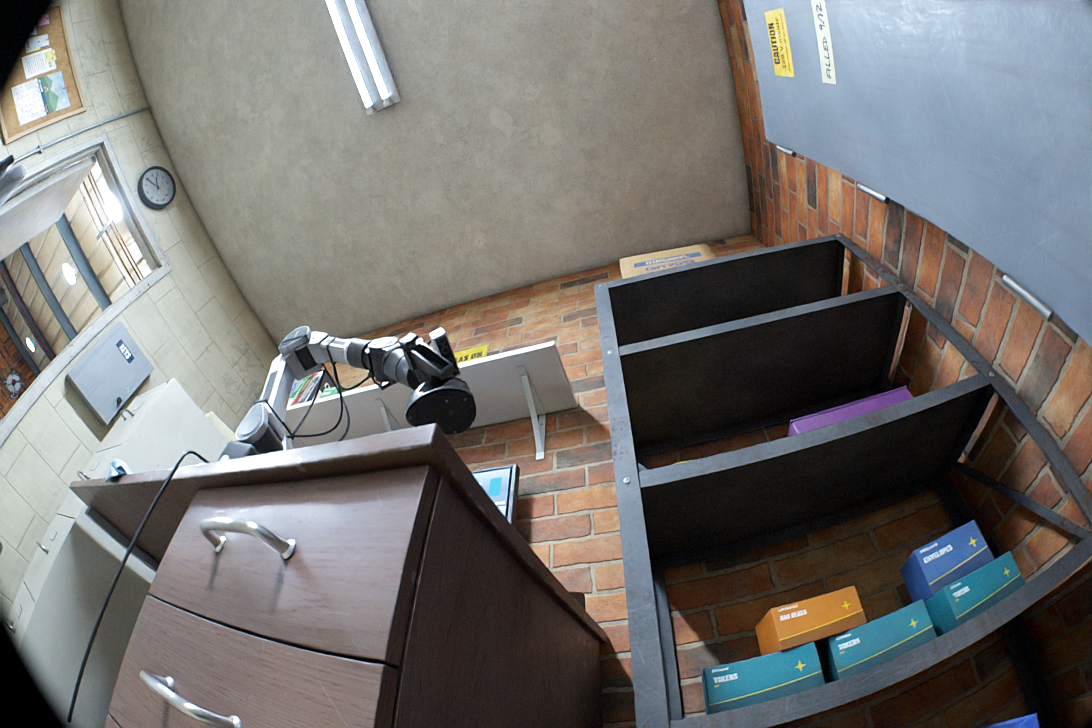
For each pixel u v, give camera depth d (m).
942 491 0.712
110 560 0.611
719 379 0.982
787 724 0.498
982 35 0.202
